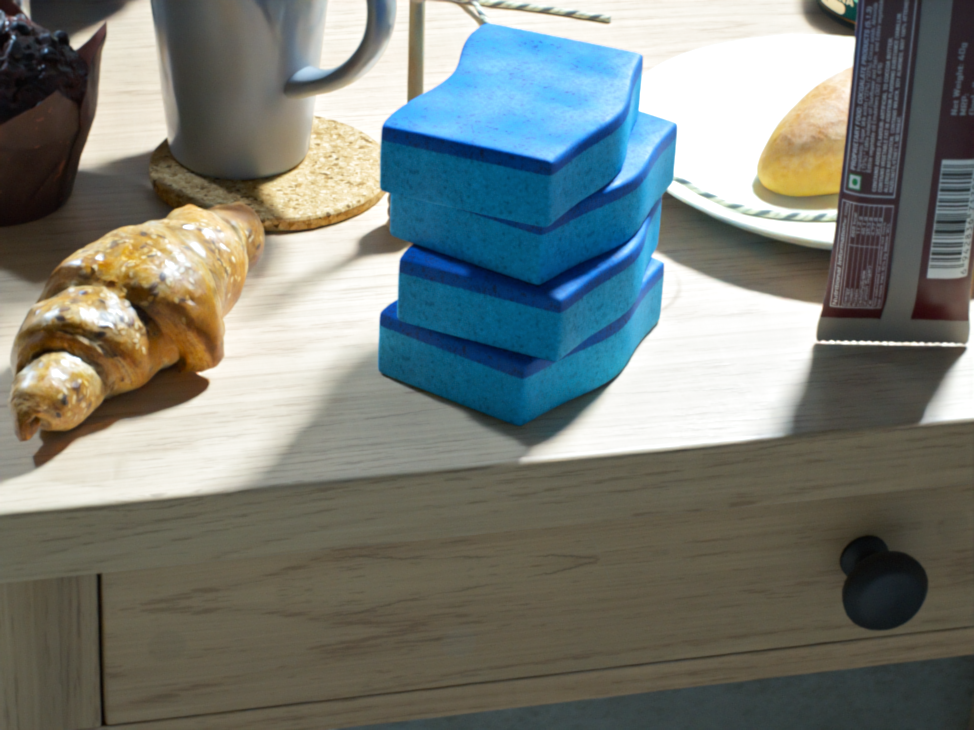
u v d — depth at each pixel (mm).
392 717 1124
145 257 1049
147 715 1092
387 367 1072
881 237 1083
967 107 1058
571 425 1052
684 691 1881
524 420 1048
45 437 1029
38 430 1033
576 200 1022
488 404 1051
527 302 1028
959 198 1077
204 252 1069
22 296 1114
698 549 1116
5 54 1139
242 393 1060
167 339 1051
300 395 1061
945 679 1932
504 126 1016
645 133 1077
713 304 1133
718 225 1190
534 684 1133
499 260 1031
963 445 1074
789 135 1194
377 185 1194
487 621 1109
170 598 1068
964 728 1958
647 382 1080
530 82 1048
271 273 1139
